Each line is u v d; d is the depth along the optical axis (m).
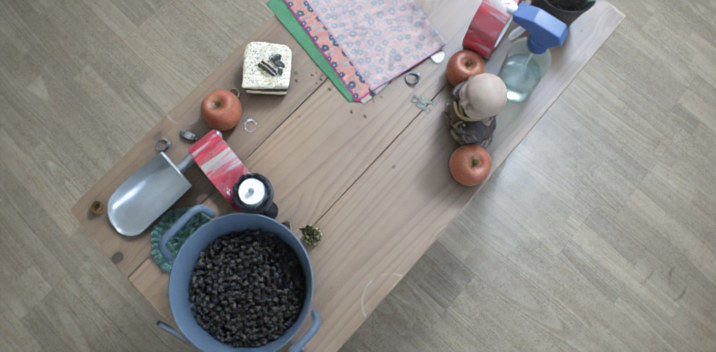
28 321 1.570
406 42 0.997
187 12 1.873
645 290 1.630
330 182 0.930
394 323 1.594
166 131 0.950
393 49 0.992
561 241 1.670
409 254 0.898
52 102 1.771
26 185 1.689
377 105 0.971
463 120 0.890
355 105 0.970
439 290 1.623
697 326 1.600
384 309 1.605
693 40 1.879
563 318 1.604
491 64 0.997
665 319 1.606
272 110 0.965
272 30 1.009
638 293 1.627
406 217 0.915
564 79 0.992
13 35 1.840
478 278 1.635
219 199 0.918
